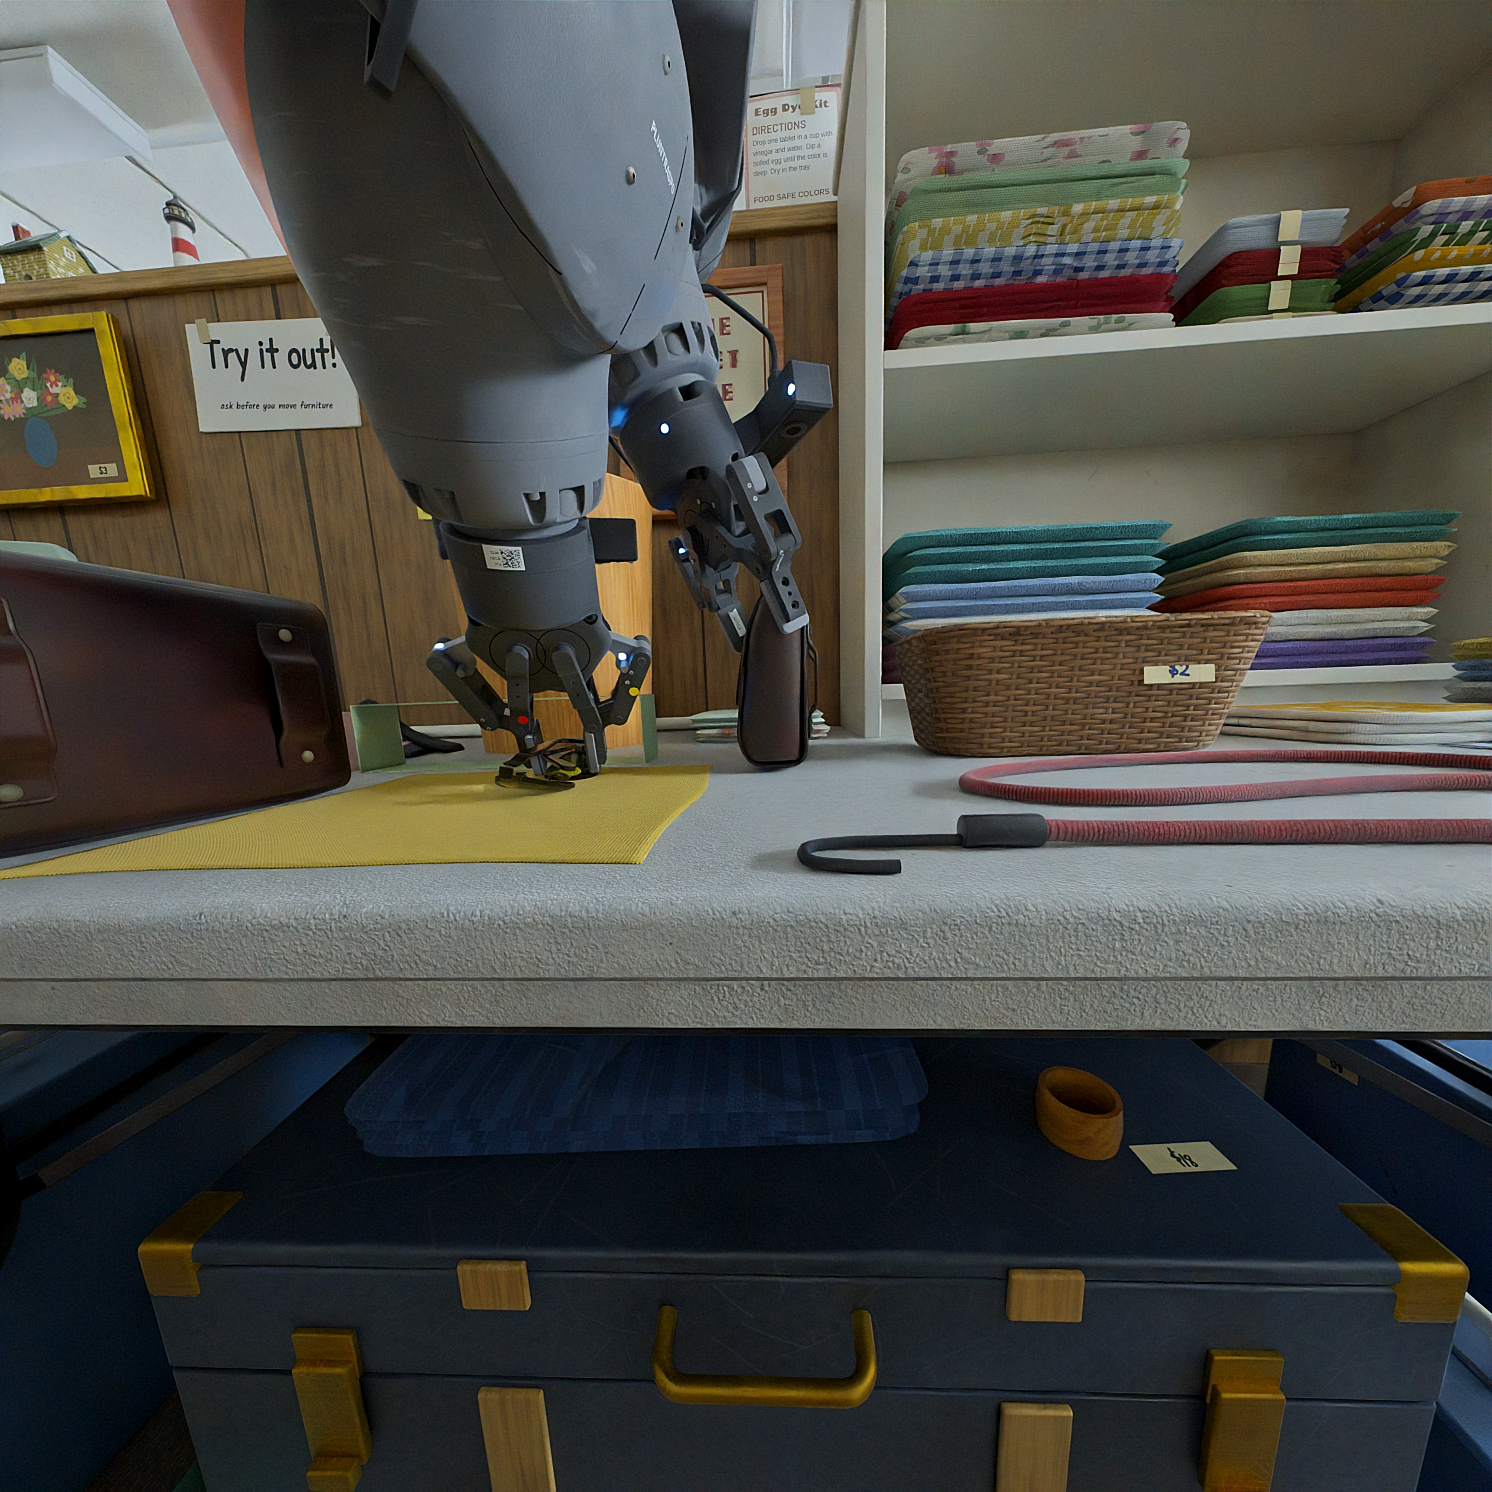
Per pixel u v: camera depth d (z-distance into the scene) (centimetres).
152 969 16.6
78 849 23.9
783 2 148.9
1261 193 71.8
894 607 69.4
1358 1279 25.4
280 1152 34.1
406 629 91.6
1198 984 14.9
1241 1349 26.4
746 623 43.3
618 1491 29.9
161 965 16.5
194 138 180.6
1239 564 62.3
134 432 85.8
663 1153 33.0
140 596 26.1
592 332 18.6
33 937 16.6
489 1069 36.0
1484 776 25.0
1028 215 55.7
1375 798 24.4
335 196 15.8
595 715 35.5
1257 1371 26.1
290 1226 29.2
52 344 84.1
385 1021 16.8
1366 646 63.0
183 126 176.1
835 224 76.5
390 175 15.2
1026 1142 32.8
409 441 21.5
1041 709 41.0
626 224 16.7
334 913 16.0
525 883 17.2
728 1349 27.8
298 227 17.1
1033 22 56.2
